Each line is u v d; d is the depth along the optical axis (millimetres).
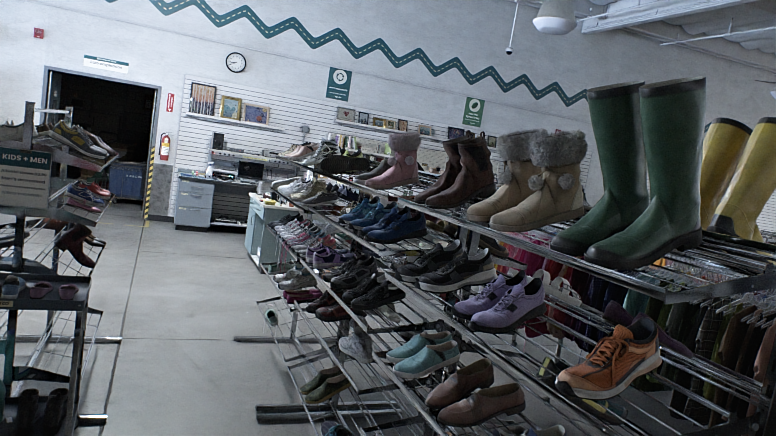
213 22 9050
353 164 3083
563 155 1427
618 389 1171
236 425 3273
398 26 10214
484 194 1899
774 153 1336
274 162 9454
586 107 12078
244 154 9251
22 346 3851
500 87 11211
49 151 2791
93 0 8387
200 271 6539
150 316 4818
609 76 12167
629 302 3411
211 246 7977
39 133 3449
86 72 8510
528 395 4420
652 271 3674
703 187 1451
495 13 10896
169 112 9033
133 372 3731
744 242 1176
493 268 1904
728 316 2906
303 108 9804
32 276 2786
